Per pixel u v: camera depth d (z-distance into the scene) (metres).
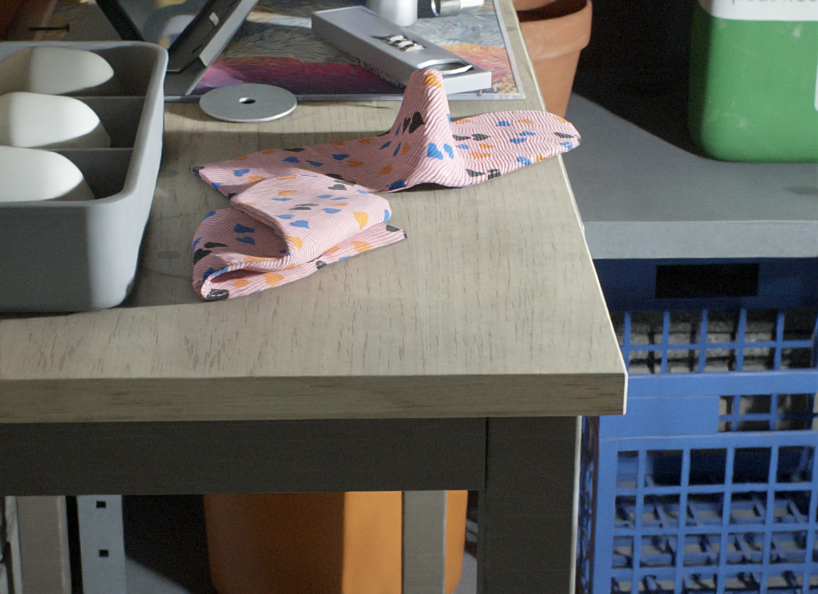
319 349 0.850
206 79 1.173
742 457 2.369
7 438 0.849
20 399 0.826
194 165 1.051
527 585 0.885
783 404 2.467
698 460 2.366
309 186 0.995
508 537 0.876
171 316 0.880
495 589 0.885
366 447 0.857
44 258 0.868
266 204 0.962
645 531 2.025
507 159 1.050
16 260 0.868
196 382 0.826
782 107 1.958
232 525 2.074
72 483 0.858
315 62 1.204
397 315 0.882
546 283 0.915
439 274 0.923
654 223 1.847
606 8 2.366
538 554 0.879
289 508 2.024
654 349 2.311
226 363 0.838
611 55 2.387
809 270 2.287
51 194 0.875
